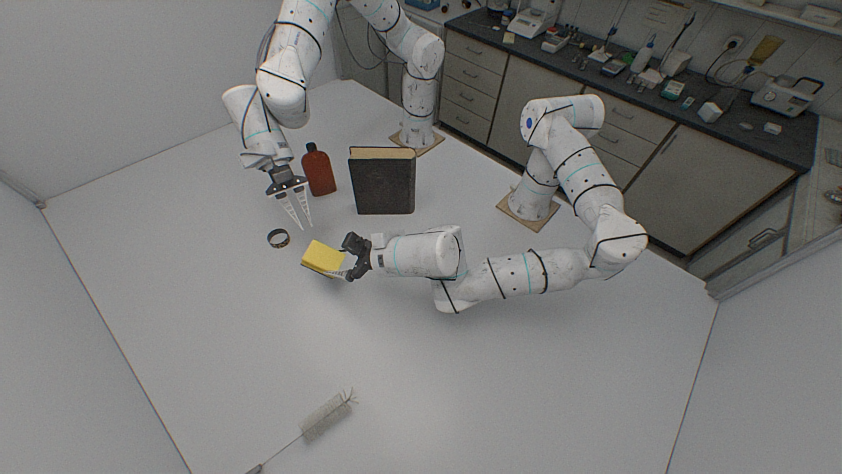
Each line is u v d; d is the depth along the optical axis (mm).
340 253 869
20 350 518
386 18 960
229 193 1138
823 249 744
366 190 1022
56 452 436
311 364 808
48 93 940
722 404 703
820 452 470
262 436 711
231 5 1152
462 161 1326
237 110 750
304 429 724
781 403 579
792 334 660
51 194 1072
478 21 2256
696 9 1824
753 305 836
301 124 843
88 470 458
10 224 801
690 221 1933
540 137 826
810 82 1707
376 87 2896
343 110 1495
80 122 1026
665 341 905
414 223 1109
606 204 692
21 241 785
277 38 680
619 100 1797
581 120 834
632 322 934
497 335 885
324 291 932
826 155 1514
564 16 2272
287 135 1357
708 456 644
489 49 2126
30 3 829
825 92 1694
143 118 1144
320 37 719
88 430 514
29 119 940
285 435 714
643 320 940
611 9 2076
